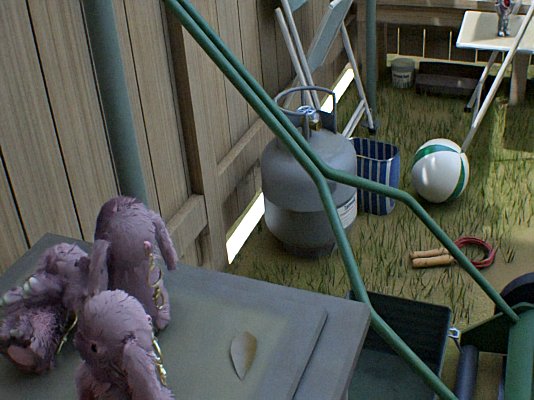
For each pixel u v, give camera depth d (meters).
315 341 0.721
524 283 1.311
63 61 1.109
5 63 0.970
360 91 2.447
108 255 0.688
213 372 0.688
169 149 1.528
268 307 0.773
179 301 0.799
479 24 2.242
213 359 0.705
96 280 0.666
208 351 0.717
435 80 2.756
